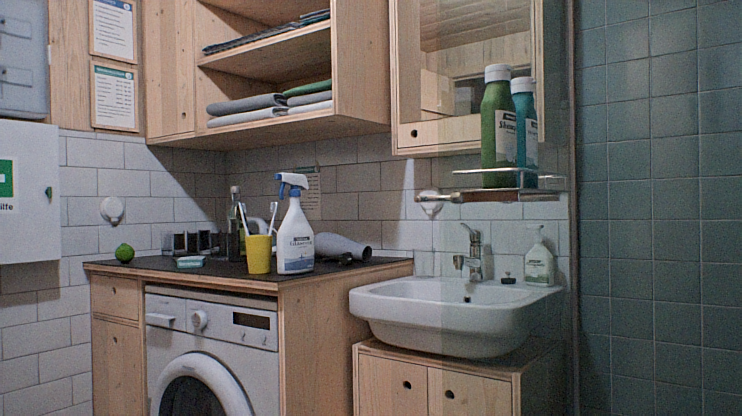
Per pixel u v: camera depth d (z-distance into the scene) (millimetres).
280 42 1568
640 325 1336
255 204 2198
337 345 1417
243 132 1732
